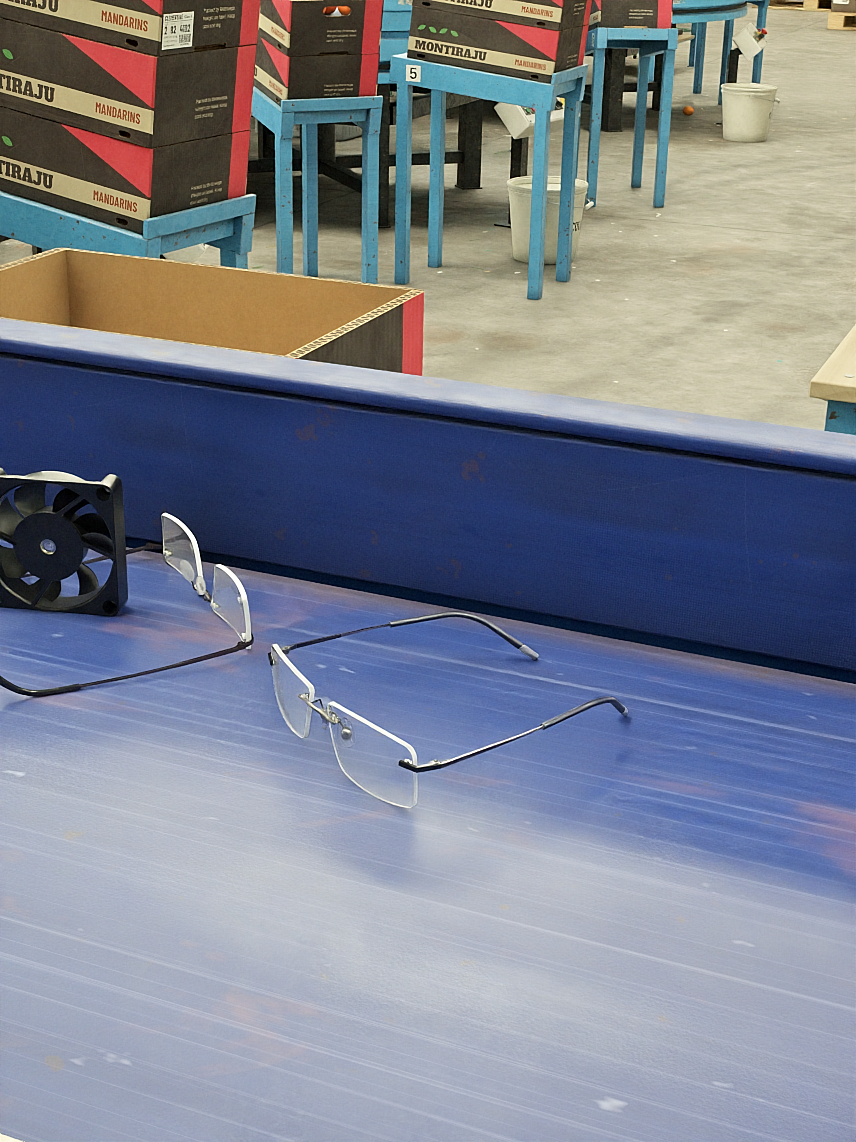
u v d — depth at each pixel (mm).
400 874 641
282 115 5063
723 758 730
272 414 877
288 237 5229
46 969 582
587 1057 545
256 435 885
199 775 708
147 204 3089
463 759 678
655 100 10028
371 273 5401
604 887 636
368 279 5403
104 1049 544
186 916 613
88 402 920
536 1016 564
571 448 818
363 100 5156
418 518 865
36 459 948
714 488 796
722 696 785
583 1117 519
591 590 840
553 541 839
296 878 637
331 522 886
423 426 845
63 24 3058
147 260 1249
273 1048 546
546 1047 549
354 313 1197
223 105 3182
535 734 747
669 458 800
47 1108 518
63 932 603
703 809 690
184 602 872
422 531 866
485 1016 563
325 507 884
